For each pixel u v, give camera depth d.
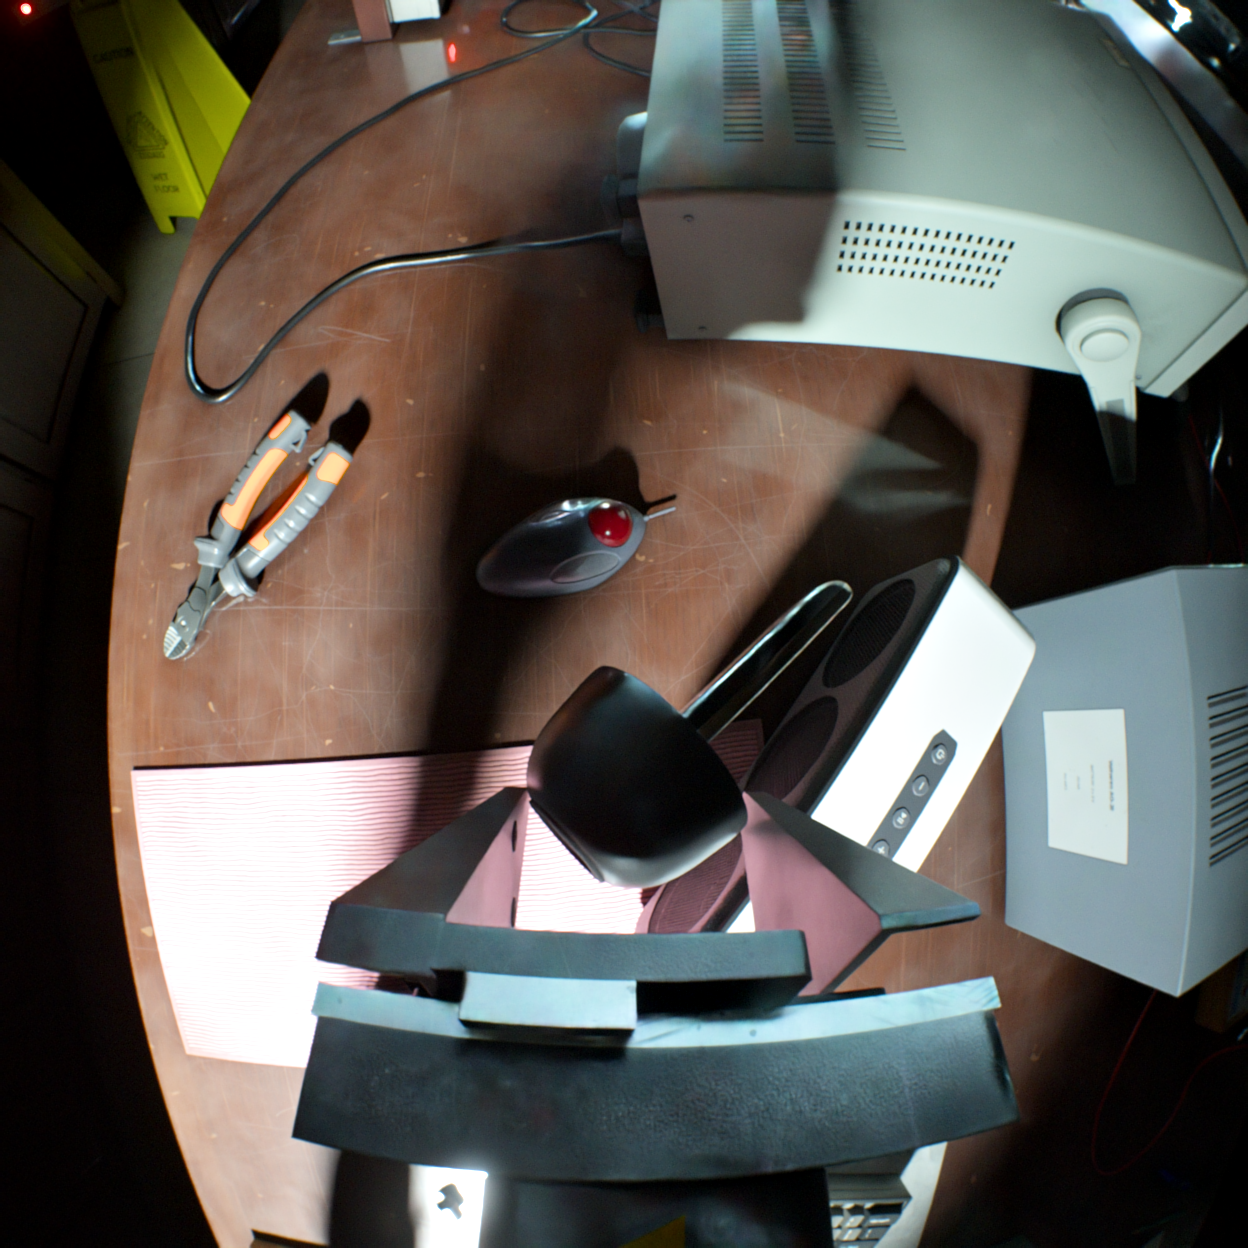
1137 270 0.223
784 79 0.264
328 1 0.460
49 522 1.111
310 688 0.361
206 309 0.390
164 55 0.803
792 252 0.293
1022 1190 0.341
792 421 0.411
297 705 0.358
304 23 0.451
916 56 0.251
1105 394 0.312
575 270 0.415
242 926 0.332
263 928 0.333
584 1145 0.056
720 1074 0.064
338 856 0.345
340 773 0.353
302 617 0.366
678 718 0.151
